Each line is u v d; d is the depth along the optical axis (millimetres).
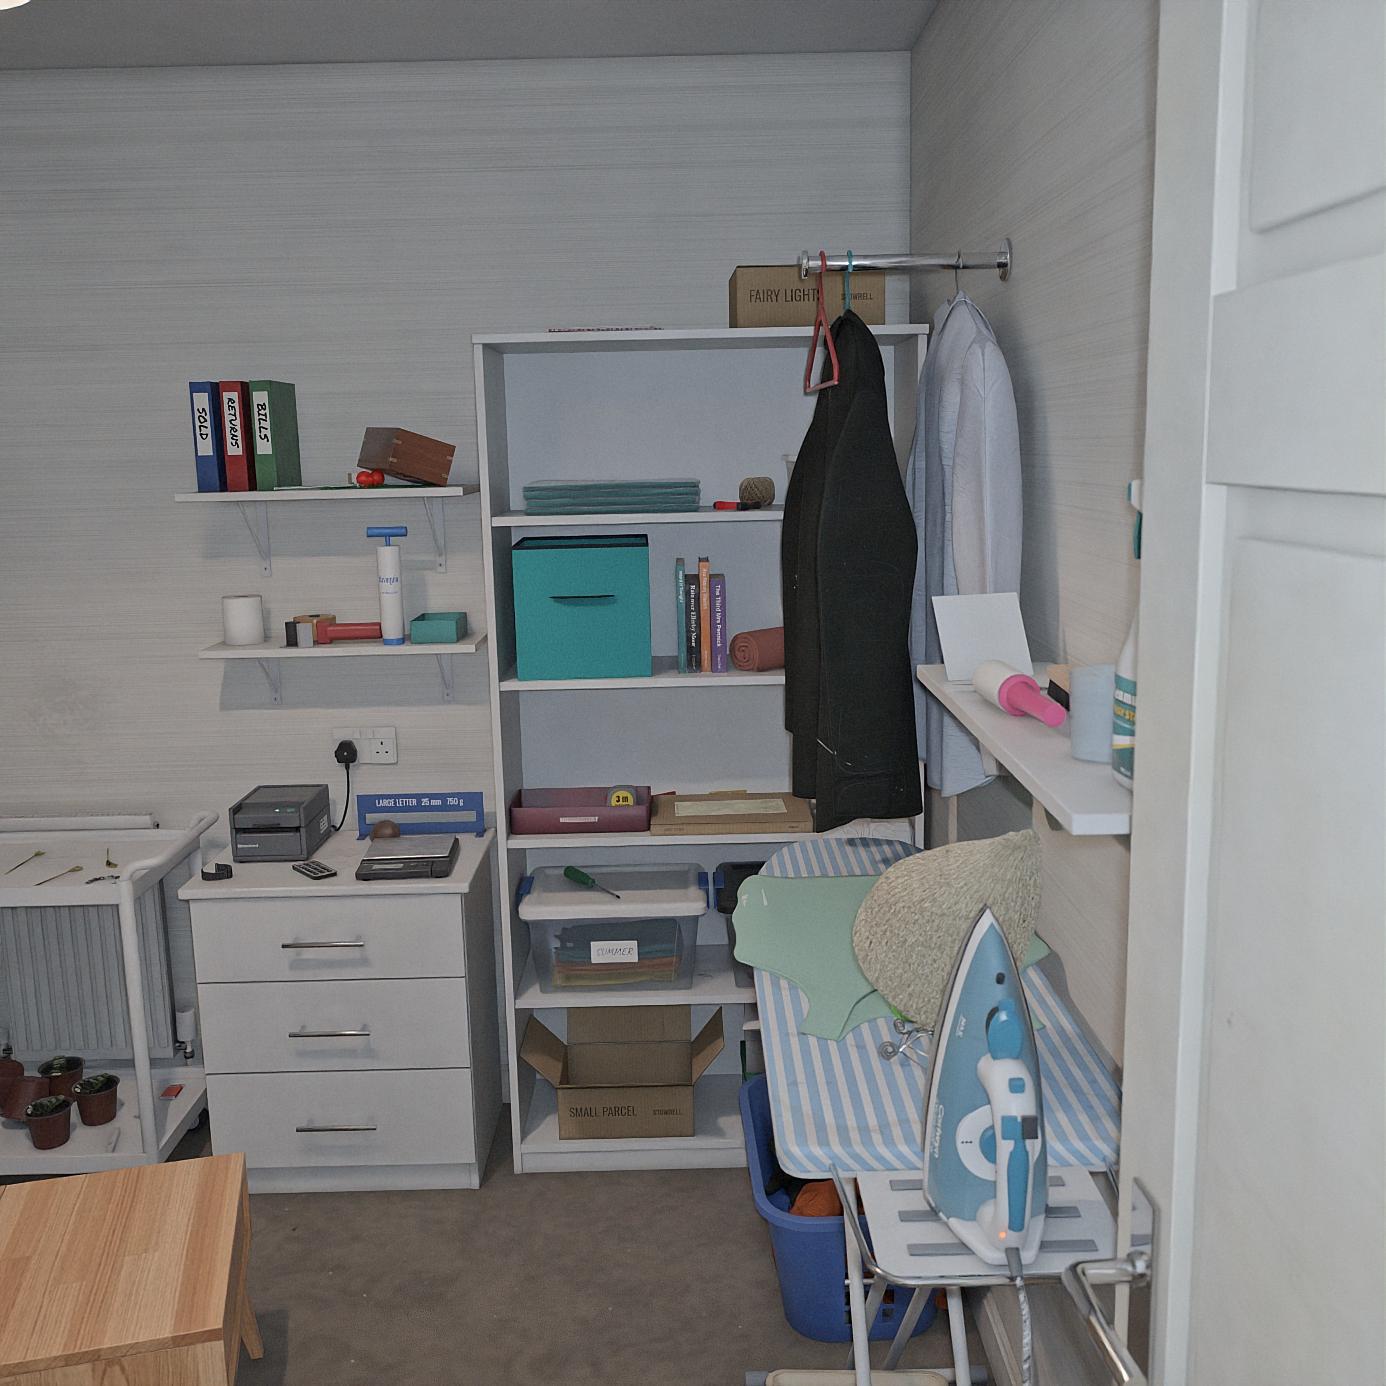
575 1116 3029
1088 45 1680
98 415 3080
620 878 3144
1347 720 681
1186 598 863
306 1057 2897
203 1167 2331
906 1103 1473
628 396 3055
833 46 2911
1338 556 686
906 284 3045
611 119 2978
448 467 2934
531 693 3171
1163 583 900
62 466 3099
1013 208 2077
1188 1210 917
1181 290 856
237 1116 2920
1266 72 747
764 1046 1636
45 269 3023
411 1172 2971
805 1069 1558
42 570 3140
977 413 1876
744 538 3113
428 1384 2358
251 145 2982
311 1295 2614
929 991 1458
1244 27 787
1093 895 1742
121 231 3011
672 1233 2792
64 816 3194
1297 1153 748
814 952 1901
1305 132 706
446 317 3049
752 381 3051
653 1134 3038
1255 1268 805
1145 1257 956
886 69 2965
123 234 3012
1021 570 2080
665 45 2876
